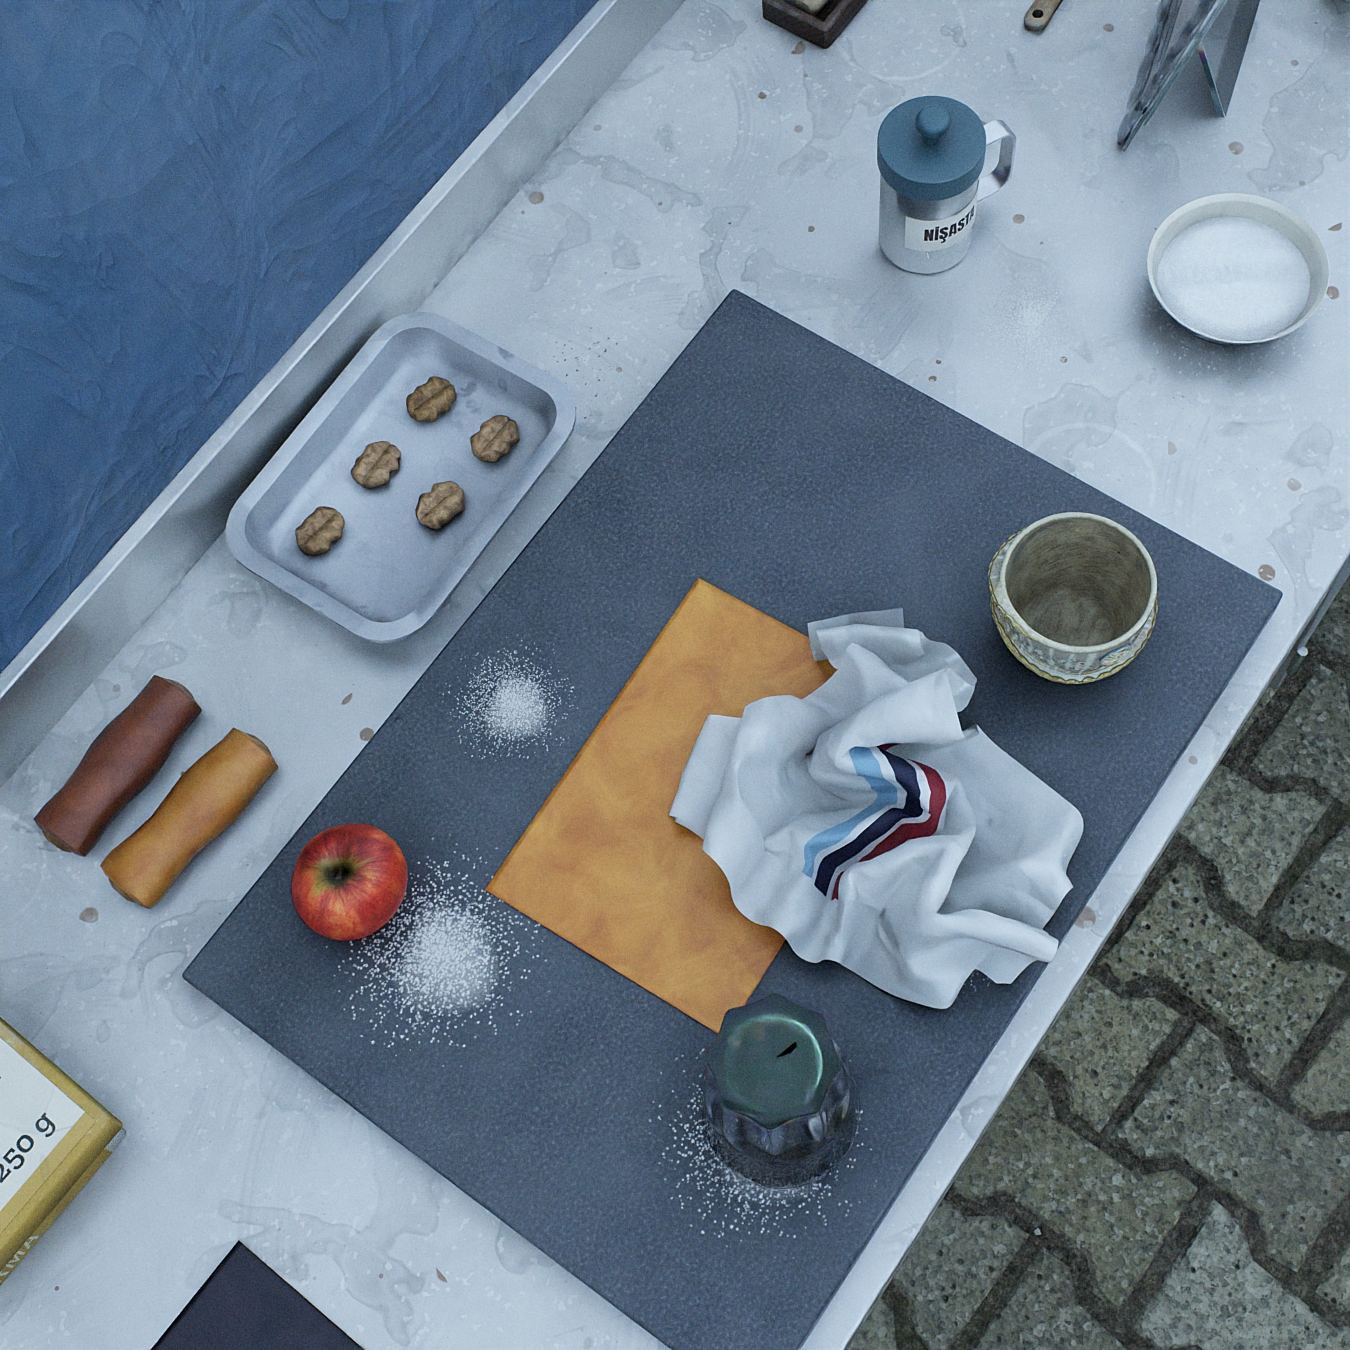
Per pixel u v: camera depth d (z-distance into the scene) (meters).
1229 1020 1.926
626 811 1.134
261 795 1.184
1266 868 1.986
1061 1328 1.820
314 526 1.241
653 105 1.378
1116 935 1.973
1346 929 1.954
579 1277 1.031
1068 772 1.125
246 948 1.119
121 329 1.497
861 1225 1.030
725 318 1.271
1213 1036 1.922
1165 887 1.986
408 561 1.240
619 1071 1.074
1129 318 1.276
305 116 1.583
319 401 1.262
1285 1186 1.857
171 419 1.622
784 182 1.342
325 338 1.242
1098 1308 1.828
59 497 1.567
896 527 1.199
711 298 1.307
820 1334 1.032
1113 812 1.113
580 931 1.107
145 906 1.144
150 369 1.561
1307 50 1.355
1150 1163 1.879
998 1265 1.847
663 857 1.121
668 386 1.253
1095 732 1.134
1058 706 1.142
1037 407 1.254
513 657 1.182
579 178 1.357
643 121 1.373
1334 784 2.017
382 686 1.208
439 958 1.107
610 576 1.200
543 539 1.214
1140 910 1.979
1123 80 1.356
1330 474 1.218
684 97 1.379
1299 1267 1.829
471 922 1.115
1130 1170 1.877
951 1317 1.831
